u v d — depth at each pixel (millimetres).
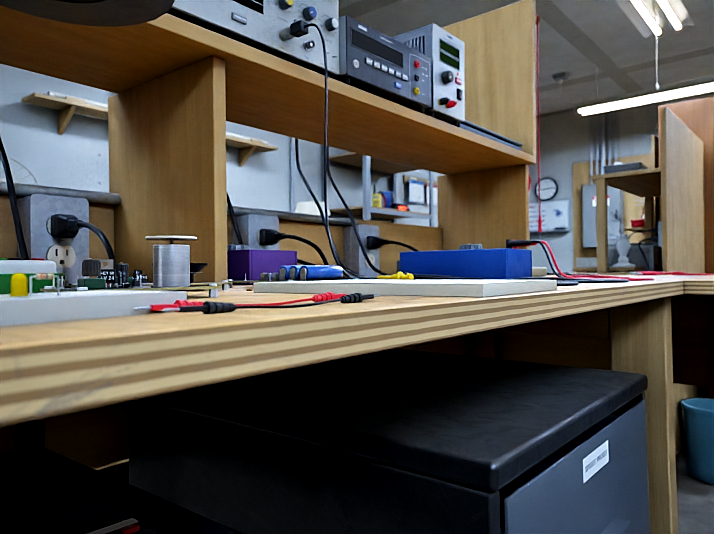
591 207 5901
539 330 860
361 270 1207
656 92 4538
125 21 268
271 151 3523
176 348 170
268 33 739
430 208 4250
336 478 492
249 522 565
